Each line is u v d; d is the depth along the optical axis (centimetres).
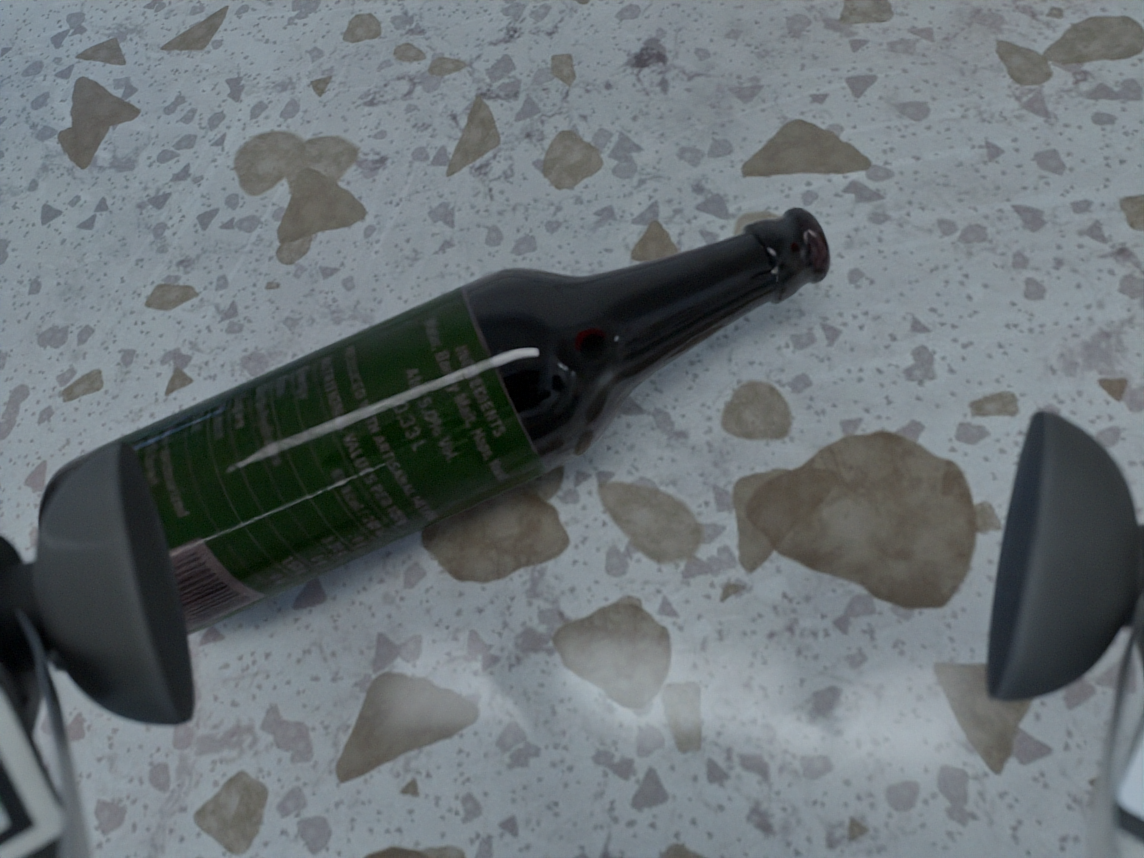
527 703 20.8
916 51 25.8
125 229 29.1
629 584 21.4
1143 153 23.2
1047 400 21.2
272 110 29.9
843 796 18.8
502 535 22.5
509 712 20.8
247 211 28.4
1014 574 11.6
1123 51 24.4
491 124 27.8
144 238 28.8
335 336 25.8
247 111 30.1
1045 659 8.5
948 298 22.6
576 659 20.9
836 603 20.3
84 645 8.5
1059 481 8.4
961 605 19.8
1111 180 23.0
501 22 29.4
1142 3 24.9
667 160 26.0
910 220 23.7
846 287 23.3
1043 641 8.4
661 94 27.0
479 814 20.0
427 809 20.3
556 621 21.4
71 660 8.6
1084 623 8.3
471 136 27.8
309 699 21.8
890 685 19.4
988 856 17.9
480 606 21.9
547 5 29.3
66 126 31.6
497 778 20.3
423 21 30.2
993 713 18.8
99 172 30.4
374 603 22.5
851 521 21.0
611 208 25.7
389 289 26.1
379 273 26.4
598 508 22.3
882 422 21.7
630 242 25.1
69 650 8.6
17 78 33.1
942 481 20.9
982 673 19.2
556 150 26.9
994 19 25.7
